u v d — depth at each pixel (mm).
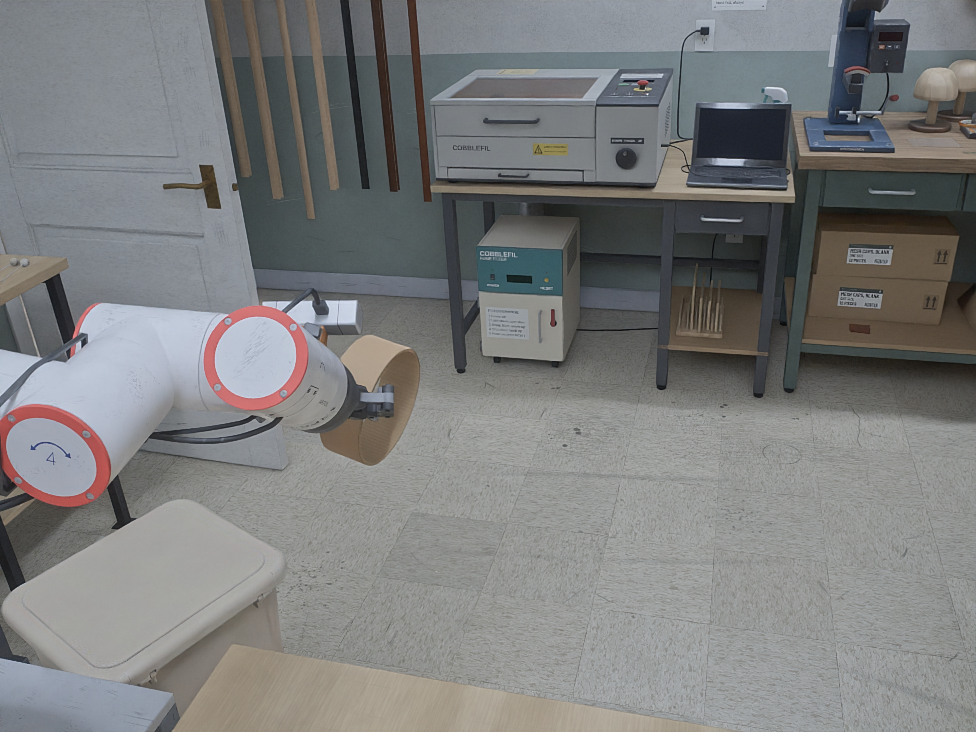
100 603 1668
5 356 607
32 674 1064
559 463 2948
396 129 3900
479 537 2625
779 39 3342
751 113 3103
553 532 2628
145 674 1536
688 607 2324
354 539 2645
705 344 3242
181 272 2729
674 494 2764
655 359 3572
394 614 2355
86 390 588
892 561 2439
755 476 2827
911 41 3231
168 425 3039
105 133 2576
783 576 2409
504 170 3084
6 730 990
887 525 2578
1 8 2485
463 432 3151
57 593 1699
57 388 583
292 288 4406
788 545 2522
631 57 3510
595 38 3511
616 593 2384
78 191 2692
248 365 656
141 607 1653
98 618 1632
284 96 3964
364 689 982
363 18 3711
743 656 2164
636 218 3807
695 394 3308
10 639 2336
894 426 3045
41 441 574
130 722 993
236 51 3923
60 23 2453
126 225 2698
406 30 3689
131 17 2381
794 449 2952
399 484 2886
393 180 3938
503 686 2120
